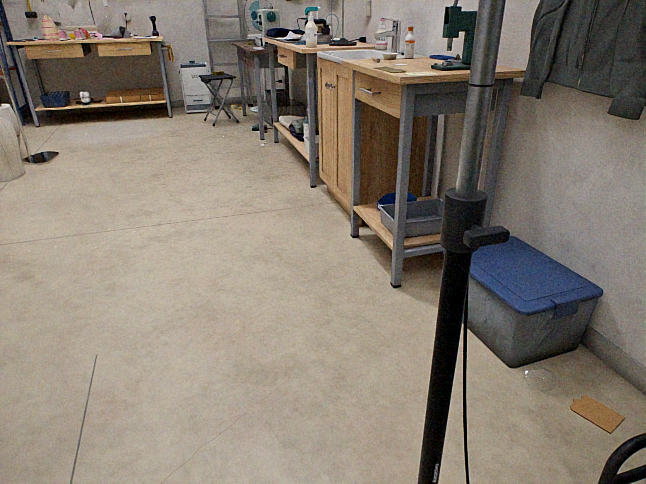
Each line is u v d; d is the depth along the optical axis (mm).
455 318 452
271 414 1359
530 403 1386
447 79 1589
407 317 1776
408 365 1538
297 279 2034
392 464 1206
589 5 1343
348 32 3333
